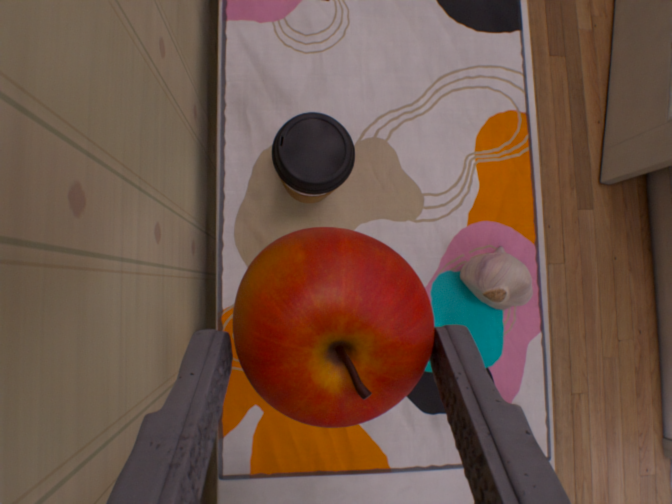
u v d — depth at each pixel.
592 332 1.304
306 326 0.114
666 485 1.291
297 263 0.119
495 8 0.467
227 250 0.413
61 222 0.156
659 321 1.321
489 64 0.461
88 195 0.178
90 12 0.178
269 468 0.400
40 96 0.141
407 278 0.124
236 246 0.414
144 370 0.247
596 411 1.284
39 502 0.137
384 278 0.119
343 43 0.444
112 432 0.199
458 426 0.113
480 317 0.436
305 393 0.119
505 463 0.091
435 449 0.419
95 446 0.180
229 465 0.396
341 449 0.409
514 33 0.467
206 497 0.426
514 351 0.437
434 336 0.137
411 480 0.415
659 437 1.301
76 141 0.167
